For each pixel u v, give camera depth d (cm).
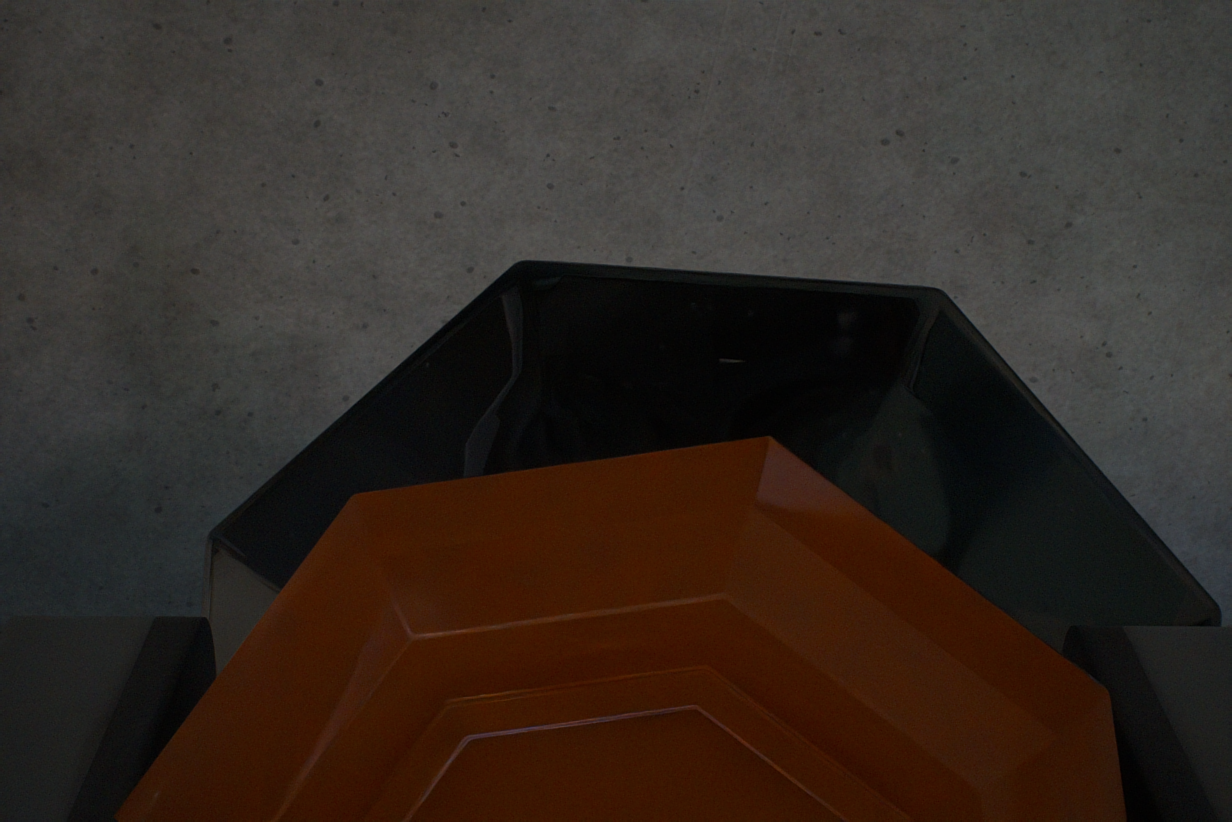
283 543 13.0
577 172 151.6
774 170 153.0
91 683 10.9
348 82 147.1
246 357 155.0
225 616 13.2
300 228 151.3
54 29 143.6
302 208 150.7
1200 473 167.2
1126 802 10.5
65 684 10.9
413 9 145.4
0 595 161.3
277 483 13.2
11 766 10.1
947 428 12.7
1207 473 167.2
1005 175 154.9
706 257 155.3
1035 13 149.9
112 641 11.3
